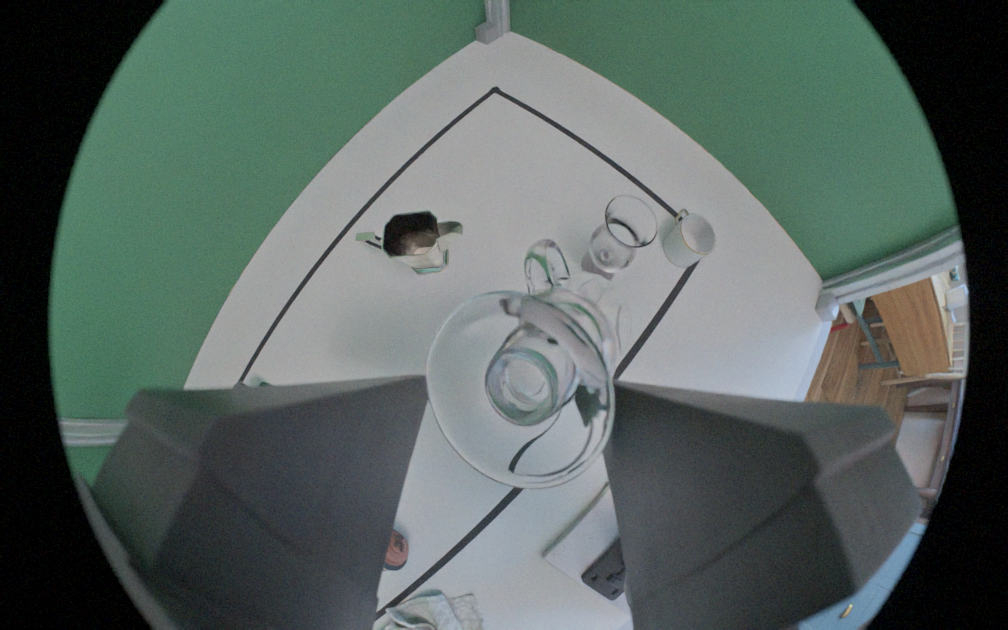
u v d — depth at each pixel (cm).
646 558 5.2
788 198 36.7
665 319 40.7
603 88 47.6
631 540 6.1
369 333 42.3
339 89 38.3
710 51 28.7
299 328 43.0
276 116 32.5
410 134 47.5
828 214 31.0
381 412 7.0
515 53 50.0
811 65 17.5
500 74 49.0
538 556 36.4
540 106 47.2
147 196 20.0
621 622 33.6
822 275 39.5
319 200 46.4
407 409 9.0
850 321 65.6
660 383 39.4
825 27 11.1
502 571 36.2
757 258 41.4
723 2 20.4
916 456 62.3
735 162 41.4
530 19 45.4
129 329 25.0
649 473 5.8
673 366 39.6
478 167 45.6
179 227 28.1
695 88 36.2
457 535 37.4
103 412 20.7
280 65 26.8
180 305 34.8
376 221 45.0
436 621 31.6
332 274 44.0
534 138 46.0
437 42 45.2
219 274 40.4
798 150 29.0
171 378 38.4
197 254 33.9
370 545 5.6
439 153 46.4
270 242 45.9
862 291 29.5
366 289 43.3
